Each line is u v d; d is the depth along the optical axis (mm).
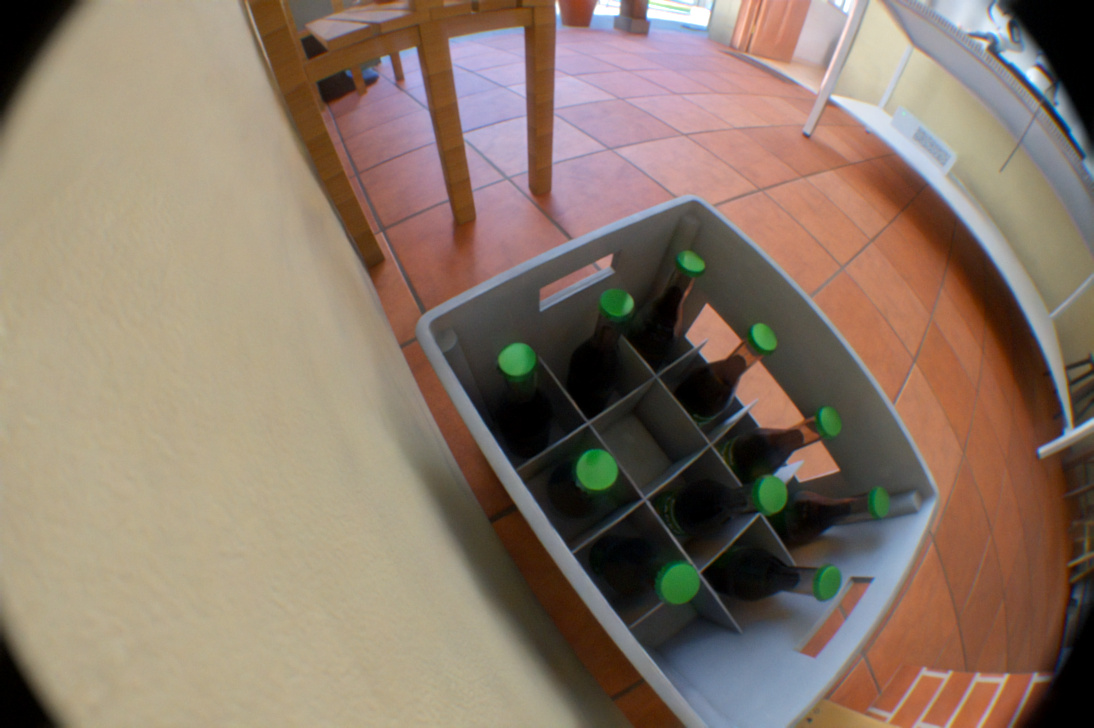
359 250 560
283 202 178
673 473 339
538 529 179
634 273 357
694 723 123
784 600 254
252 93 151
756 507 210
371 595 79
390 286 588
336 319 211
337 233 394
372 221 669
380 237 644
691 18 2626
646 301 443
